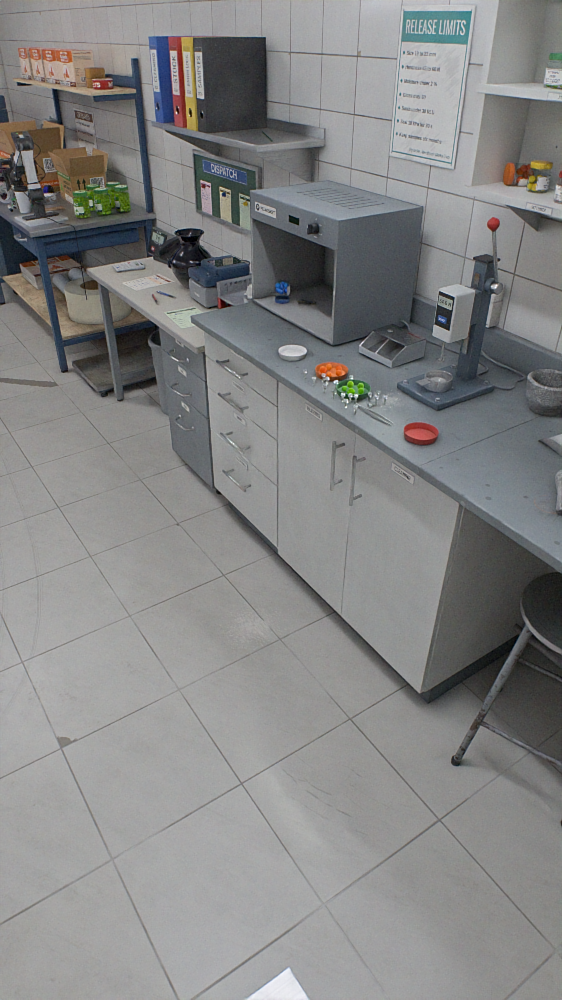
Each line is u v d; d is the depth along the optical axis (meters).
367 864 1.718
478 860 1.724
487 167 1.756
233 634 2.364
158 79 2.735
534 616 1.615
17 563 2.664
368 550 2.005
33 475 3.172
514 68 1.637
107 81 3.452
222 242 3.342
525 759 1.963
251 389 2.291
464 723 2.066
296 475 2.226
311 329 2.250
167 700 2.134
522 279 1.944
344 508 2.040
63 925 1.594
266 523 2.554
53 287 4.743
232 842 1.764
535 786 1.893
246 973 1.514
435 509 1.675
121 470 3.208
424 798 1.866
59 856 1.730
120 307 4.188
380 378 1.989
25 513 2.931
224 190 3.129
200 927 1.594
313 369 2.038
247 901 1.643
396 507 1.812
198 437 2.909
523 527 1.414
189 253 2.954
